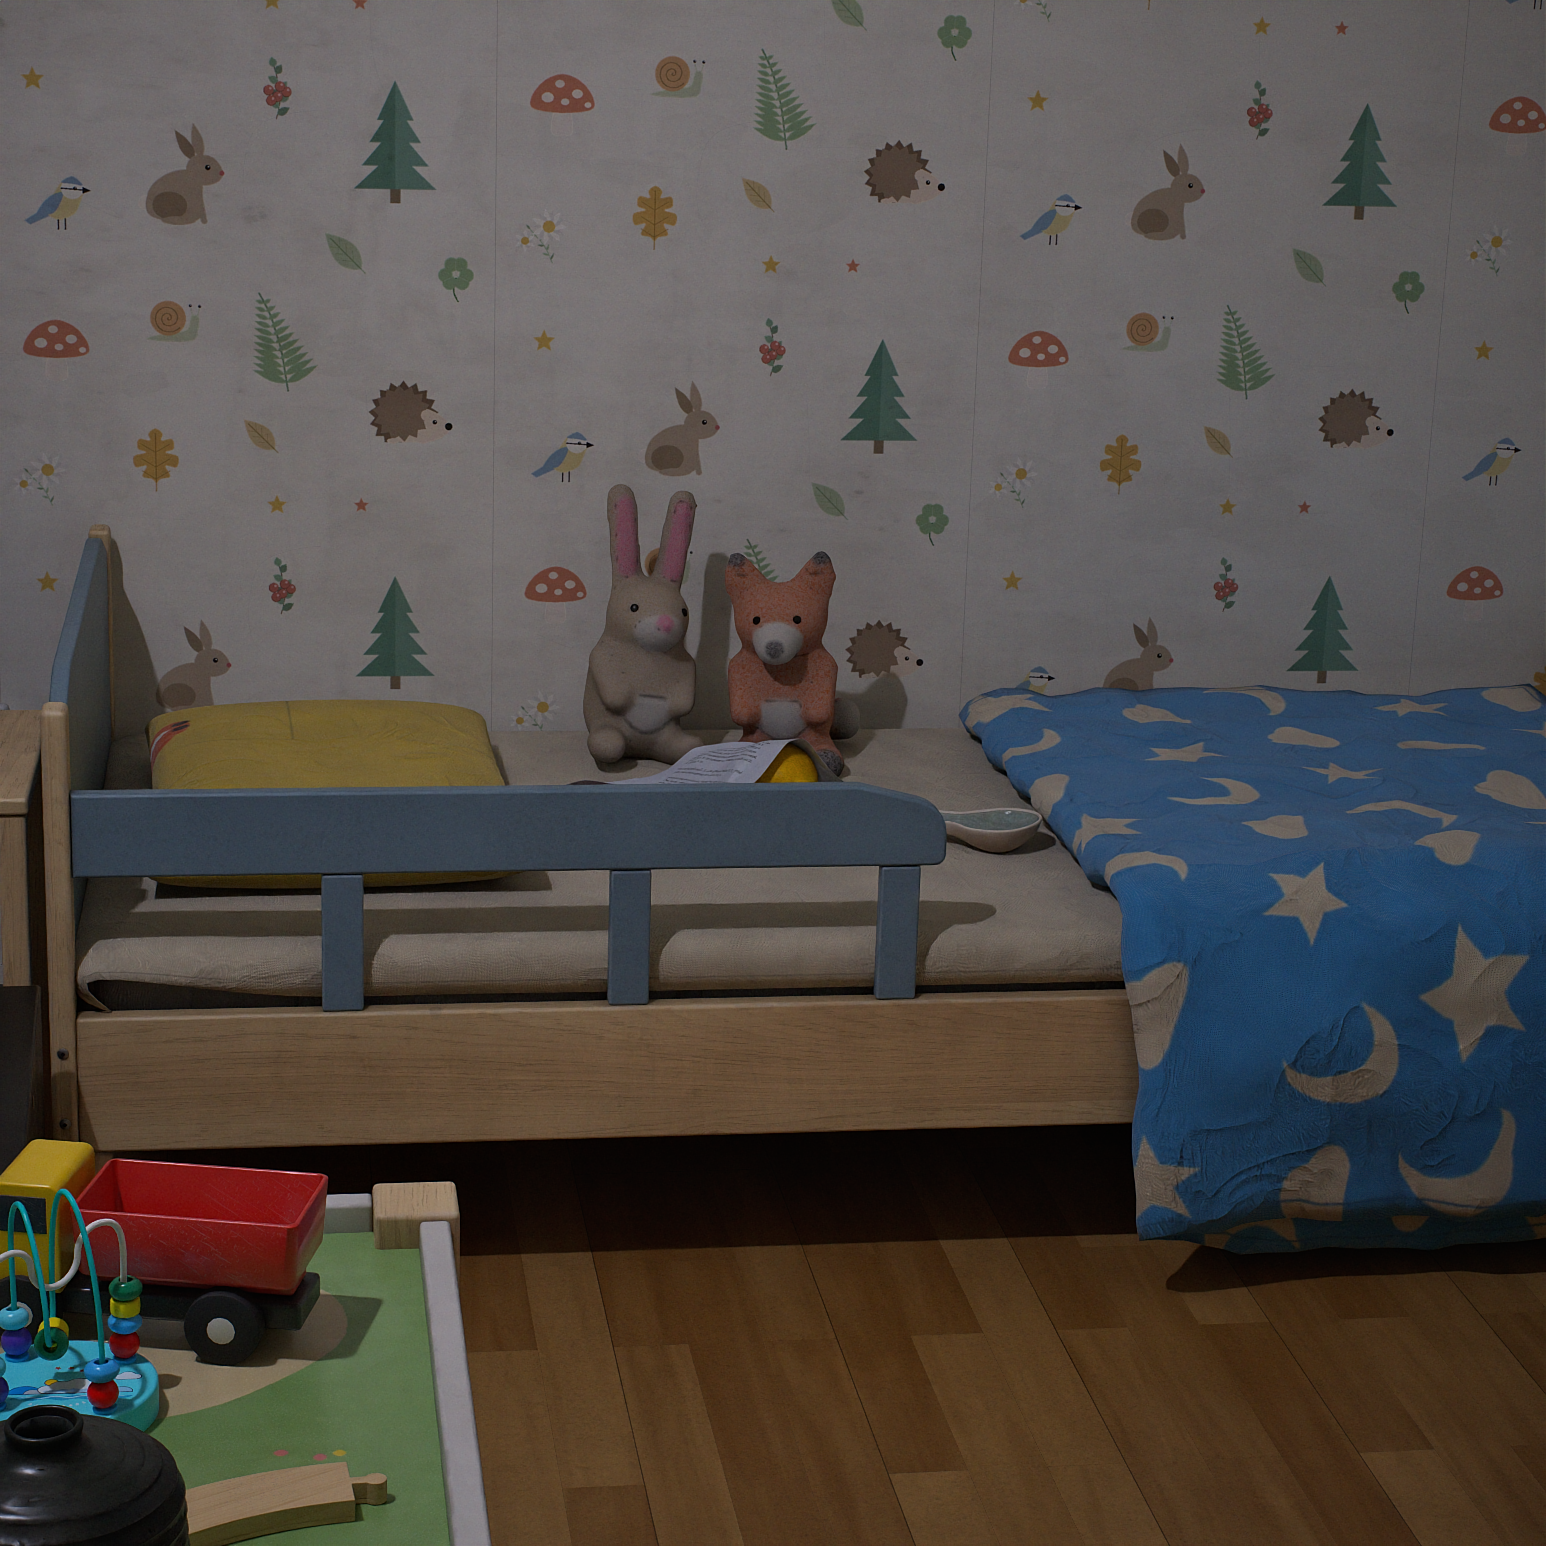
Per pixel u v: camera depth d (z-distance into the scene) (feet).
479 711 11.683
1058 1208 10.256
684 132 11.227
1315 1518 8.370
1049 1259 9.877
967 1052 9.504
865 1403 8.913
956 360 11.596
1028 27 11.308
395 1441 5.447
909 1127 9.542
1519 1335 9.468
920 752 11.418
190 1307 5.672
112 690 11.294
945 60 11.296
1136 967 9.398
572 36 11.079
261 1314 5.693
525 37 11.056
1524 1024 9.522
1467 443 11.977
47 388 11.135
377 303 11.227
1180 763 10.782
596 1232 9.960
